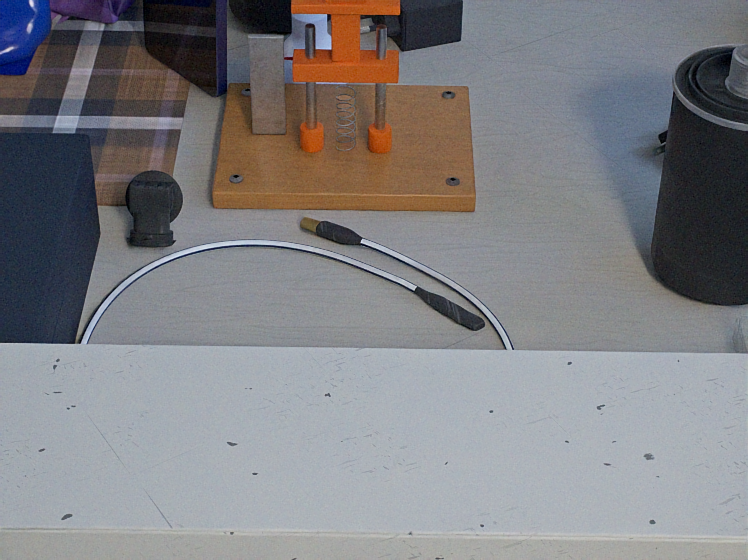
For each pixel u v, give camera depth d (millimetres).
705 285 851
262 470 601
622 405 630
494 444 612
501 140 994
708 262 841
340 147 965
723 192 814
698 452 610
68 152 861
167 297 871
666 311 866
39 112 1011
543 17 1114
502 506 587
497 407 628
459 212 935
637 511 586
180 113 1012
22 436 614
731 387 639
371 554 584
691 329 854
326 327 853
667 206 847
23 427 618
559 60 1070
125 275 886
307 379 640
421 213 934
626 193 951
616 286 882
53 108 1015
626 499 591
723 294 851
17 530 579
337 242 906
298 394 633
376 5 899
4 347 654
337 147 964
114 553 586
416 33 1071
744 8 1126
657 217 865
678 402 632
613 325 856
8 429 617
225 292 875
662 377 643
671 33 1099
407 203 931
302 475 599
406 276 887
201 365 646
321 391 635
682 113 811
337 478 598
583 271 892
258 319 858
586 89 1041
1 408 626
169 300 869
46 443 611
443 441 613
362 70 923
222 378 640
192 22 1010
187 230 919
